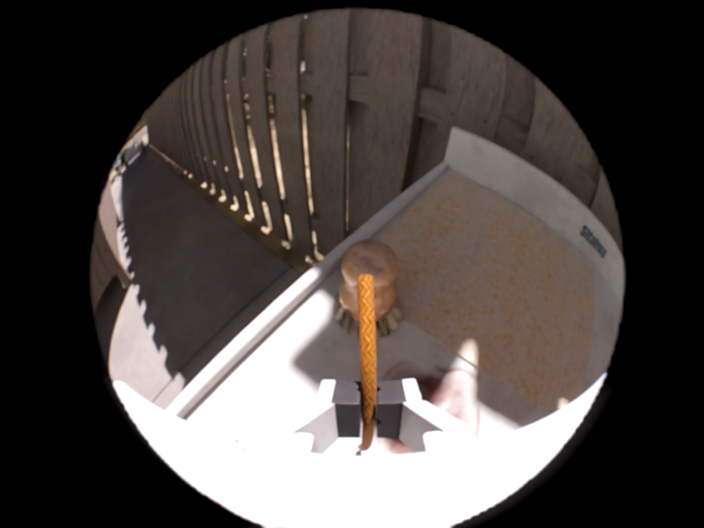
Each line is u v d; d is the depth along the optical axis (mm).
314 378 212
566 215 320
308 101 777
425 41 366
